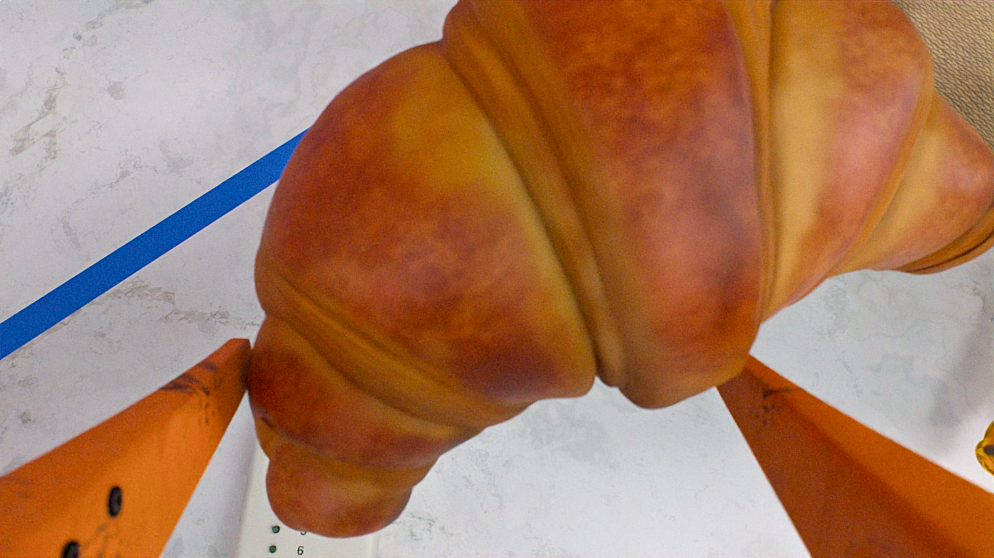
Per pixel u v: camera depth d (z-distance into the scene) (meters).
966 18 0.477
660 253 0.100
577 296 0.112
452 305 0.110
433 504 0.363
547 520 0.361
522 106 0.107
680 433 0.378
